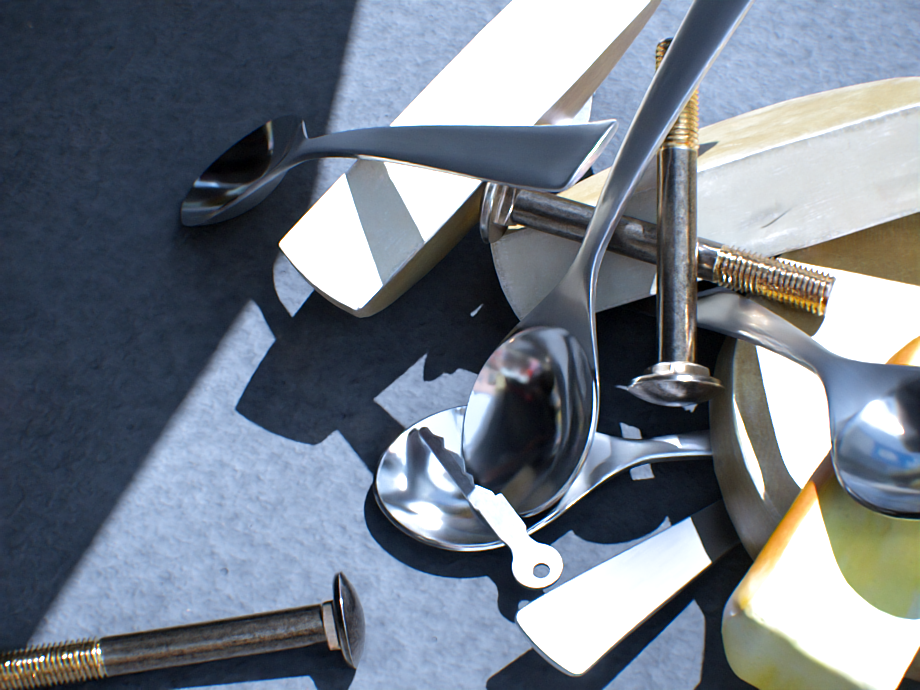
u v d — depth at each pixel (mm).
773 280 490
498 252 526
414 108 514
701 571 483
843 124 490
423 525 504
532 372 513
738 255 494
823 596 411
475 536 501
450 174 473
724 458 483
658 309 487
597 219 493
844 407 436
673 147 493
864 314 497
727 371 488
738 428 476
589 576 476
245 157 589
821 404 481
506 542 492
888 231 513
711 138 539
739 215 504
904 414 432
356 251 504
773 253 505
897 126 485
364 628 479
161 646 476
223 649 476
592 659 459
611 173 494
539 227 511
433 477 517
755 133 522
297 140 546
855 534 420
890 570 415
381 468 512
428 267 548
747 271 492
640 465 505
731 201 504
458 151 474
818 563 415
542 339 507
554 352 507
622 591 474
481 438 517
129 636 479
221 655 477
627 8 524
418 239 506
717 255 495
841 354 490
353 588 480
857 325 495
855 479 417
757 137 515
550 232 511
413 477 515
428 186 509
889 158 488
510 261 526
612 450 507
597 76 547
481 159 466
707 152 521
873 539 420
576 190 547
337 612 469
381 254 505
